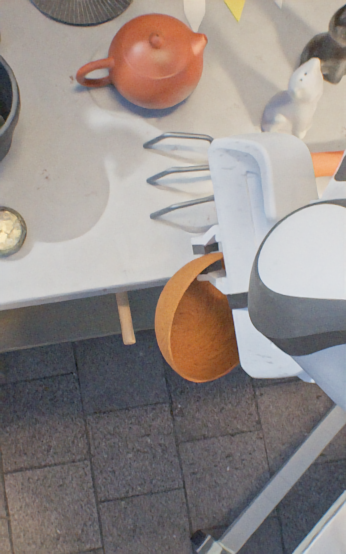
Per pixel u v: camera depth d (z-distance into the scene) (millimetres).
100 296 1453
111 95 875
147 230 851
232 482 1645
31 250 840
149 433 1653
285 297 474
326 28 902
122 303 916
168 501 1631
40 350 1671
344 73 885
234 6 898
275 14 902
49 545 1604
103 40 885
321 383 519
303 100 785
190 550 1617
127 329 906
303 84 776
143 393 1666
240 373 1684
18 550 1599
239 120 877
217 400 1672
